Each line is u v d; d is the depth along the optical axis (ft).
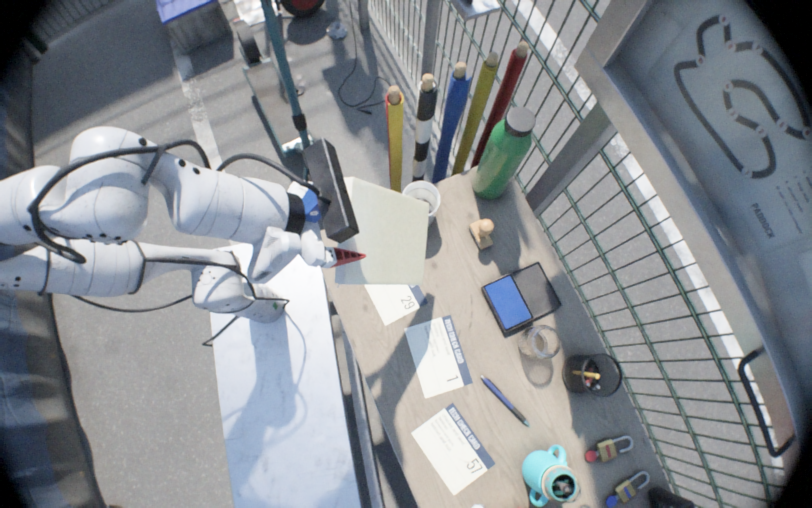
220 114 6.019
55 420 4.288
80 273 1.600
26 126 5.802
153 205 5.653
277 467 2.938
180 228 1.211
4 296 4.282
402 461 2.484
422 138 3.057
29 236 1.071
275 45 3.451
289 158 5.824
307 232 1.507
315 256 1.503
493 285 2.712
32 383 4.251
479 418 2.547
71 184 0.959
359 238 1.793
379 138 5.902
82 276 1.609
